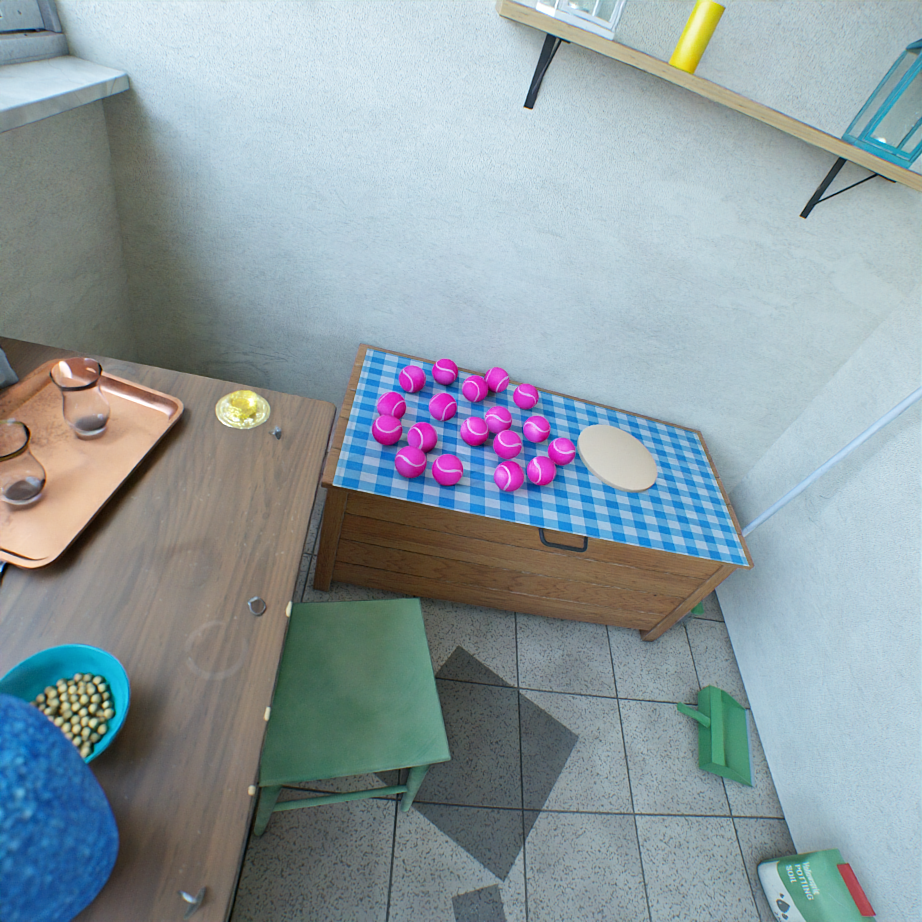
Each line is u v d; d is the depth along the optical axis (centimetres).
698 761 136.9
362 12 92.5
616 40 94.6
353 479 110.2
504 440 122.7
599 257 127.2
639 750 135.0
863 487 132.3
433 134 108.2
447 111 104.9
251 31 94.6
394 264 130.1
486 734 127.9
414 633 96.4
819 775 125.7
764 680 150.9
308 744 78.3
